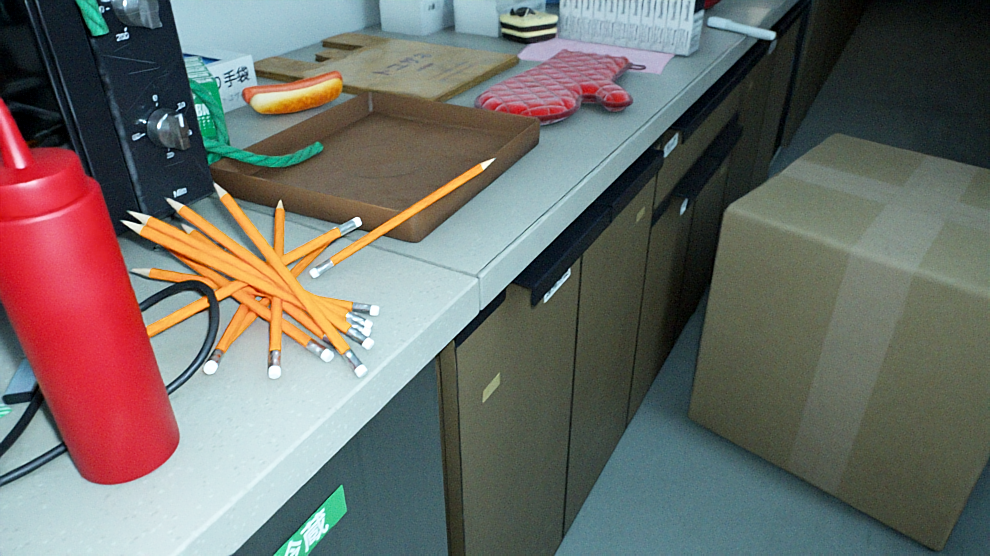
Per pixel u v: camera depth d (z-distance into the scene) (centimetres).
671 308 149.0
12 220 30.2
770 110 203.0
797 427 134.9
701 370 145.8
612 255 100.8
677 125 107.0
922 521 124.5
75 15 50.8
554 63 100.8
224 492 38.2
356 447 52.7
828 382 126.5
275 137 76.0
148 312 52.7
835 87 360.0
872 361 119.1
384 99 88.4
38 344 33.5
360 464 53.9
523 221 65.2
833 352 123.4
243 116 89.8
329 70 103.5
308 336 48.4
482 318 67.1
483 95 89.1
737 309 133.7
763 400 137.9
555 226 68.6
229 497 37.9
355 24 129.8
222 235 49.9
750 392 139.3
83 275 32.7
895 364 116.5
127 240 62.1
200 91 70.7
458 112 84.5
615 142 82.2
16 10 52.9
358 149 79.5
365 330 49.6
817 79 304.1
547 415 93.3
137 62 56.1
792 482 139.3
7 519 36.7
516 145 75.4
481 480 78.4
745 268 128.9
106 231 33.6
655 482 139.2
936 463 118.4
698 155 133.9
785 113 259.4
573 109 87.0
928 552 125.6
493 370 73.4
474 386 70.2
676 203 127.9
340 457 51.2
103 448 37.0
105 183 56.1
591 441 117.8
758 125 190.2
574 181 72.8
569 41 122.4
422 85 97.2
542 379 87.8
